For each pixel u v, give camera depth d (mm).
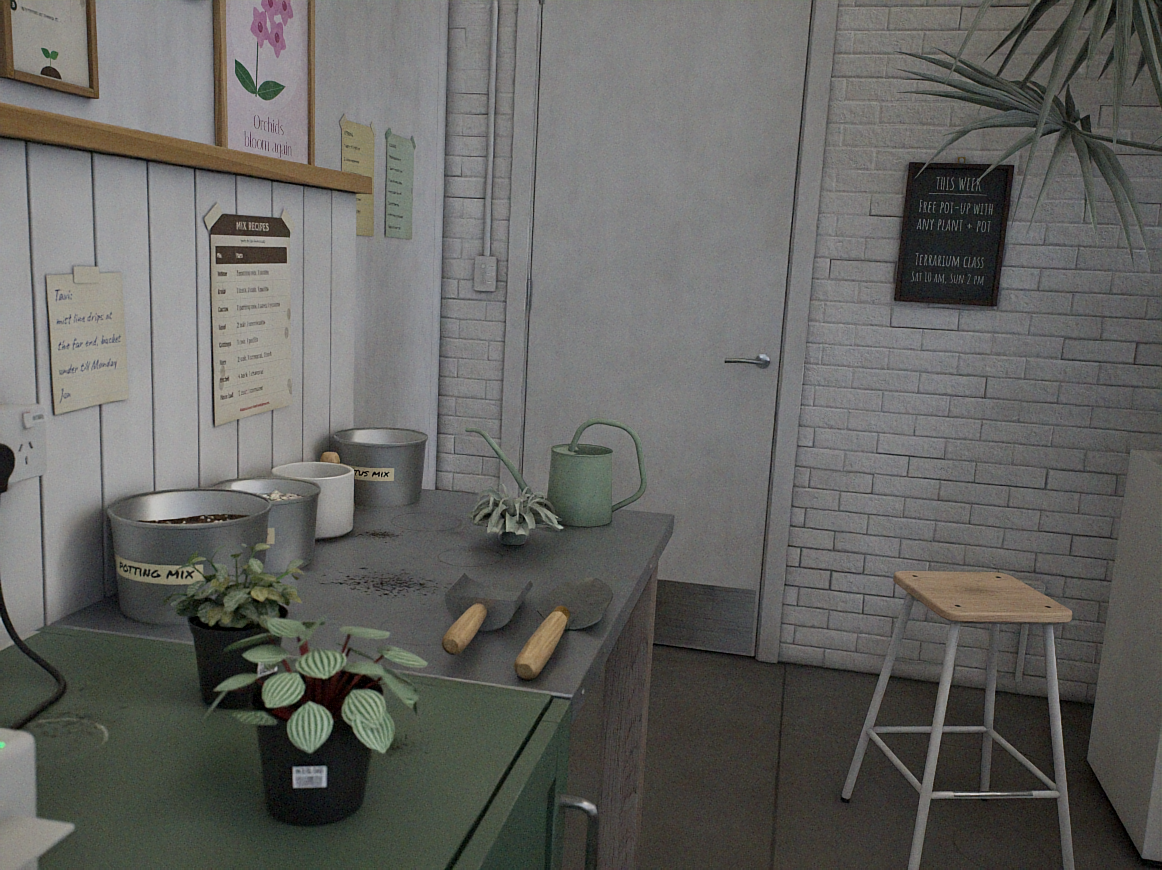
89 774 865
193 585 1003
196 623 1015
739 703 3238
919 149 3237
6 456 1011
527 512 1560
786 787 2741
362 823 811
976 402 3317
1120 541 2820
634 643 1787
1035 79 3140
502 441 3655
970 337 3290
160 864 748
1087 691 3390
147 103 1989
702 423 3514
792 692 3344
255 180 1525
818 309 3374
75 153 1159
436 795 857
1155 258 3147
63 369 1165
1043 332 3243
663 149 3399
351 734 796
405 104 3183
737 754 2906
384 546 1543
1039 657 3404
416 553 1517
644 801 2630
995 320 3267
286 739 782
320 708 753
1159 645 2469
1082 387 3245
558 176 3486
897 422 3377
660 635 3663
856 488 3438
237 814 816
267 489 1501
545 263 3541
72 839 774
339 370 1851
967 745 3045
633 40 3366
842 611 3519
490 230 3565
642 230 3455
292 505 1386
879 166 3267
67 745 911
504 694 1055
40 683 1030
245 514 1325
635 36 3363
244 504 1325
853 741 3026
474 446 3699
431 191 3456
